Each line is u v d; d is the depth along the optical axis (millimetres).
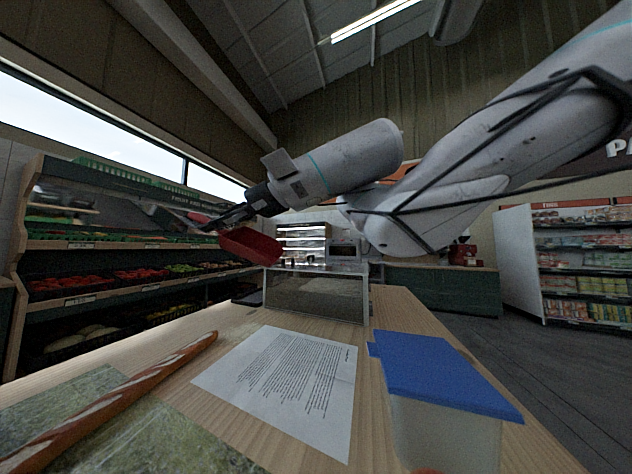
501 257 1946
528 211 1609
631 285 1391
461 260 1862
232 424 171
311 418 177
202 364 259
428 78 2552
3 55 1029
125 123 1570
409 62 2706
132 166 1632
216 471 135
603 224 1487
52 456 139
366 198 179
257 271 2474
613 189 1724
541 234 1854
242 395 204
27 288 845
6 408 187
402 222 123
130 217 1512
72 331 1085
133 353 285
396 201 131
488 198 101
